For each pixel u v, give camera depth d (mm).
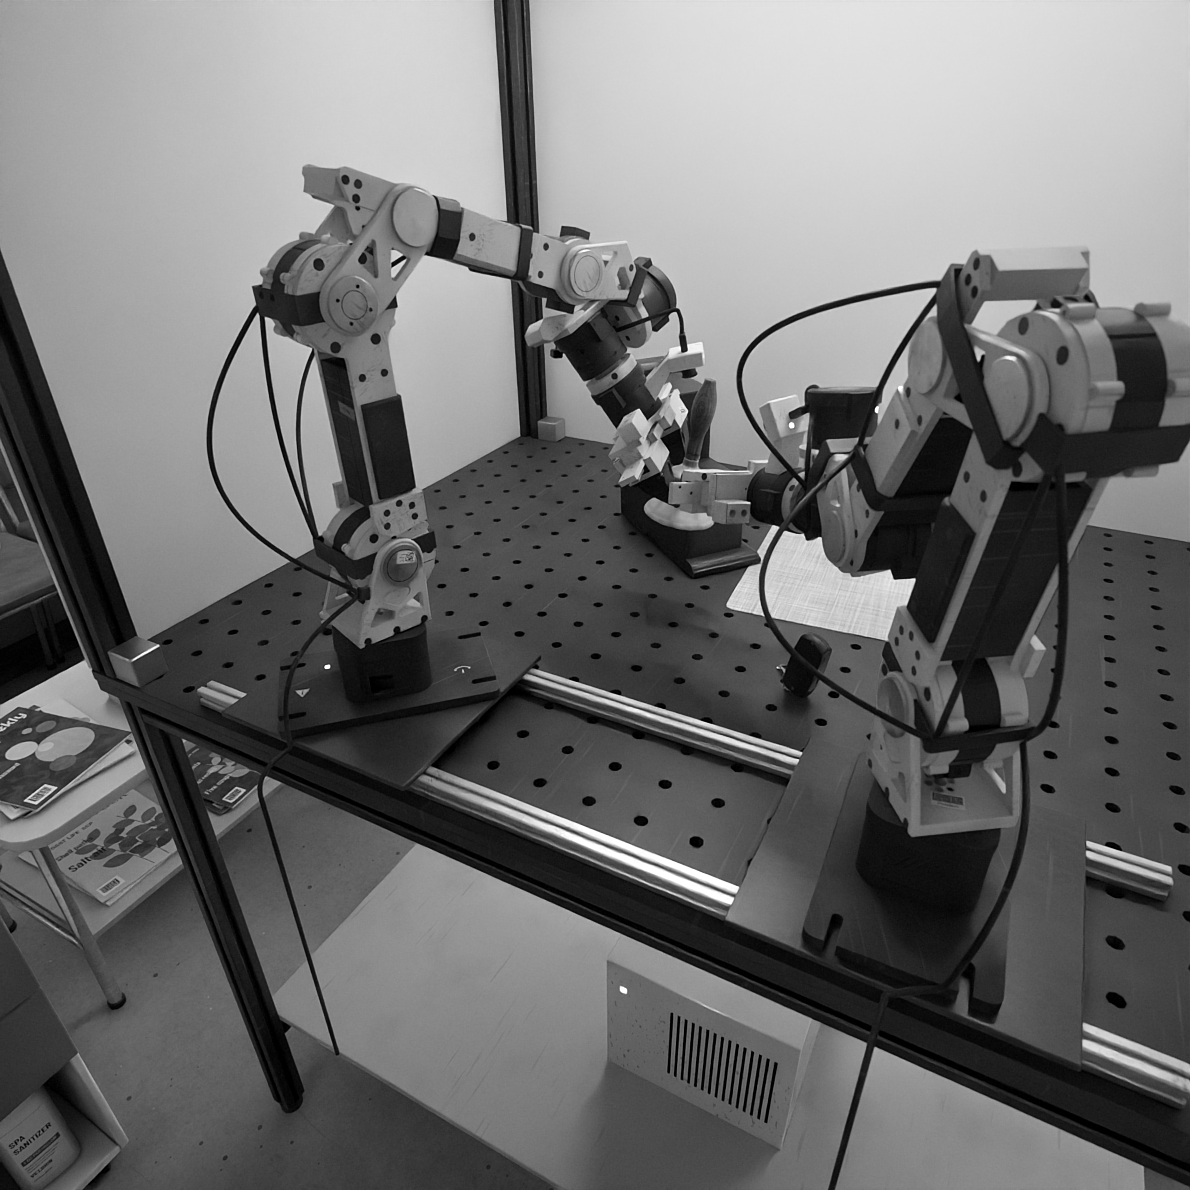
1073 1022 511
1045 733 793
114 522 885
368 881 1765
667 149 1239
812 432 674
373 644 757
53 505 785
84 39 752
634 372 840
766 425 746
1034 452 390
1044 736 789
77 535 821
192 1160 1290
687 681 872
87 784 1387
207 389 948
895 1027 556
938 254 1133
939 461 537
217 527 1004
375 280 627
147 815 1688
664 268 1324
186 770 991
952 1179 1053
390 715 776
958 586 476
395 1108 1356
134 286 845
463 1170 1274
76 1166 1210
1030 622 502
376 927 1393
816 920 566
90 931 1428
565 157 1318
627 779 743
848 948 547
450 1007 1265
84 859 1587
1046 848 634
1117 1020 540
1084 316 377
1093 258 1053
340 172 587
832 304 502
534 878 679
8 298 711
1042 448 383
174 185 858
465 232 665
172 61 826
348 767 727
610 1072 1176
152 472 911
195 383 932
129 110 801
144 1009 1512
